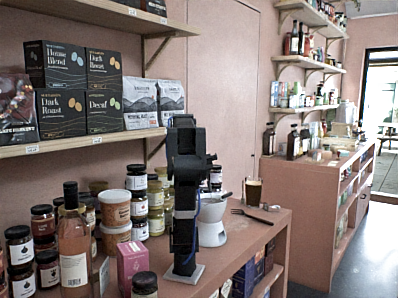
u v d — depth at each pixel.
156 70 1.492
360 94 4.742
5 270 0.921
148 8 1.130
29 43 0.867
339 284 2.519
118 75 1.075
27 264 0.766
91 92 0.979
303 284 2.503
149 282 0.719
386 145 9.566
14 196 1.021
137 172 1.089
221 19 1.901
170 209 1.224
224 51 1.967
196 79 1.760
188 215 0.811
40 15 1.026
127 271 0.777
